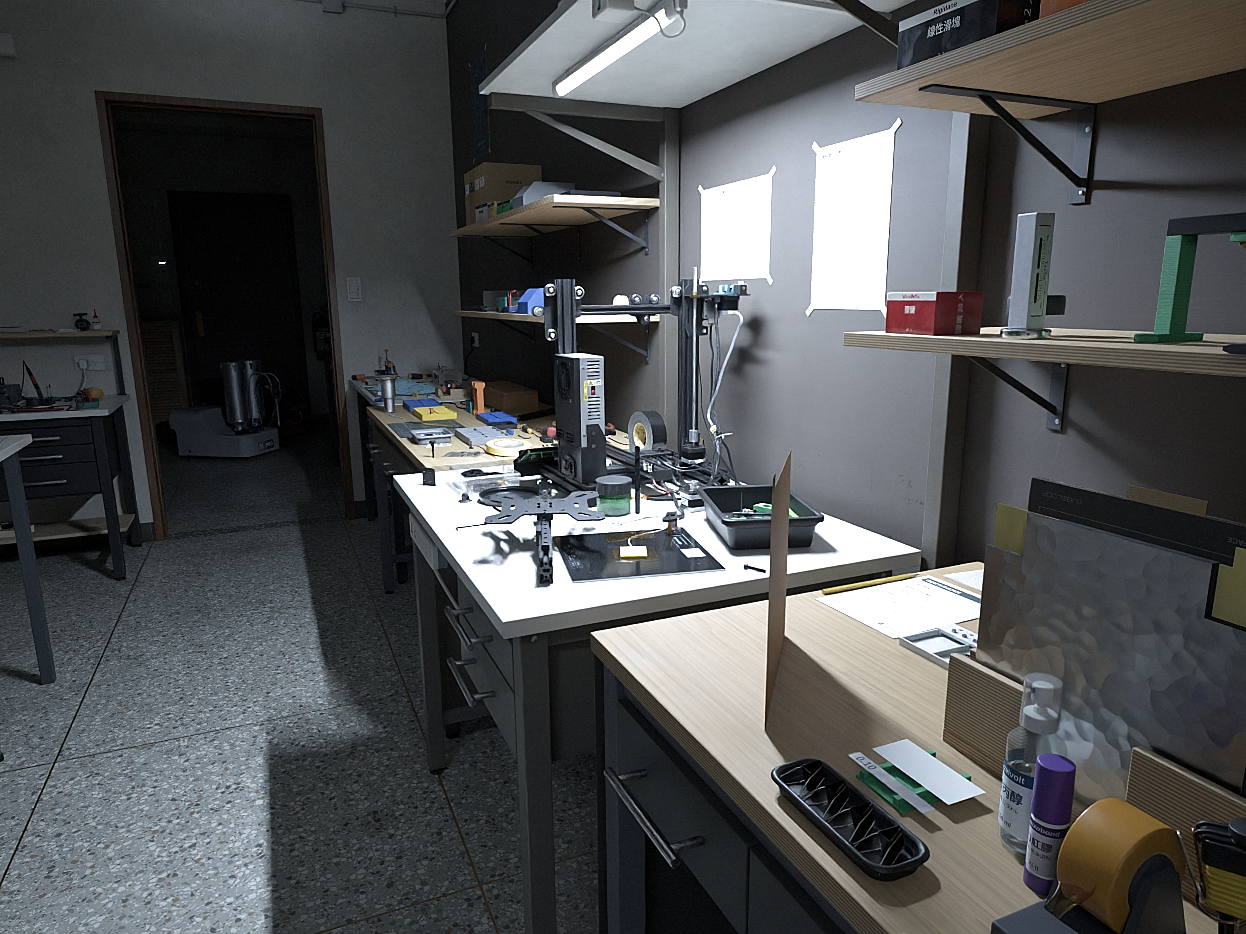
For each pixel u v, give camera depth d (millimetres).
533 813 1152
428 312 4352
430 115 4168
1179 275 775
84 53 3553
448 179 4263
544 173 2967
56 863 1725
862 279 1457
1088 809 511
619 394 2523
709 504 1405
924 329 958
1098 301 1052
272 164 7181
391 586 3275
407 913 1575
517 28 3093
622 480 1544
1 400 3458
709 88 1805
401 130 4126
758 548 1328
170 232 6971
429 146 4194
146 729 2261
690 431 1799
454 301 4396
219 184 7048
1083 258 1065
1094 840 495
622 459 1780
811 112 1545
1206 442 946
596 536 1401
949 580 1178
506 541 1388
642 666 914
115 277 3757
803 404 1656
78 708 2382
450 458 2113
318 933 1527
